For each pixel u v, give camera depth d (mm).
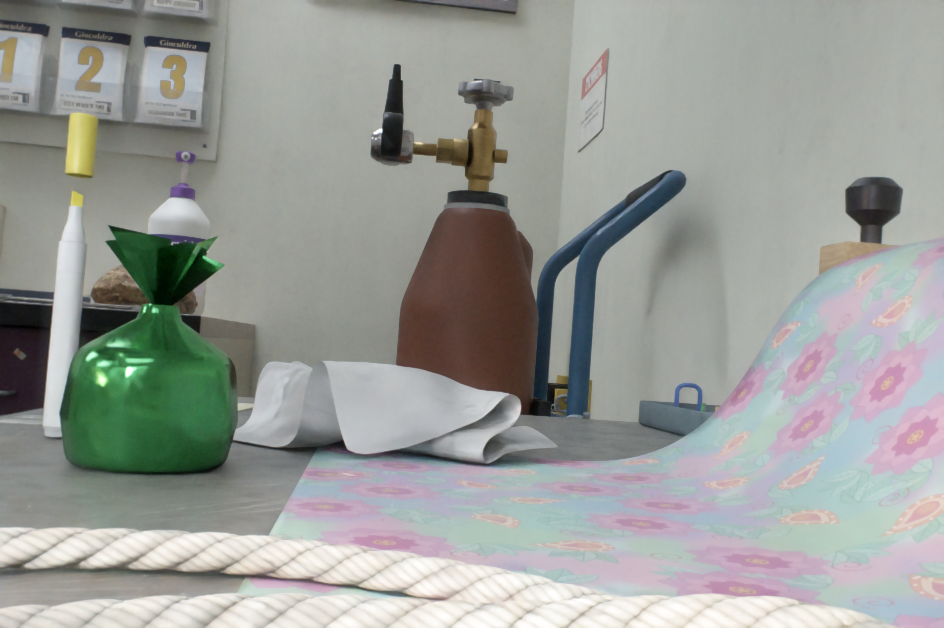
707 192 1161
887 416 363
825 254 574
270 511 300
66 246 452
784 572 262
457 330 1135
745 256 1025
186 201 1840
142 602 159
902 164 729
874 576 255
